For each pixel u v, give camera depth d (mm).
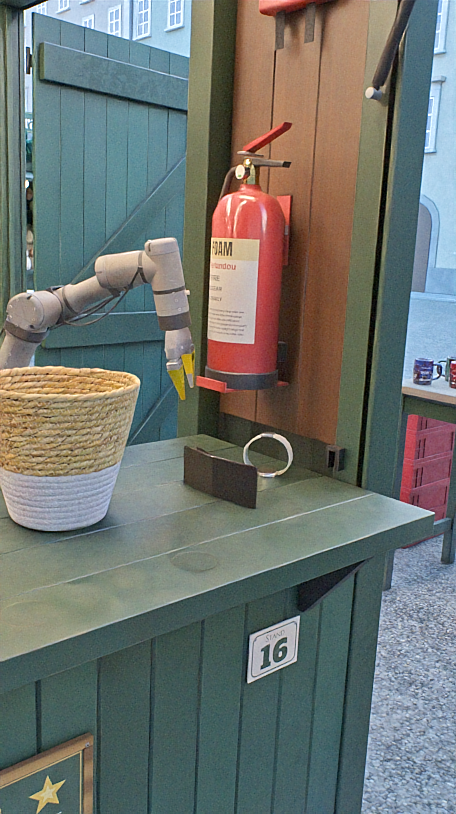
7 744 1006
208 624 1218
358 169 1356
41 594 940
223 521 1218
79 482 1108
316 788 1510
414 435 3378
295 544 1137
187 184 1706
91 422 1076
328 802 1549
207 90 1623
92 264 2648
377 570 1496
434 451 3512
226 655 1260
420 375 2850
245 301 1467
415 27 1265
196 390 1760
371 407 1390
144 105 2719
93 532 1147
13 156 2418
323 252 1496
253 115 1603
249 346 1487
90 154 2588
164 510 1255
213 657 1240
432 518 1303
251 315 1474
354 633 1485
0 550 1065
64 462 1084
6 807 1011
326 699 1475
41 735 1041
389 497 1476
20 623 868
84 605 917
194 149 1675
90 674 1077
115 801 1157
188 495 1335
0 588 952
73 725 1074
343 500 1349
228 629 1252
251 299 1467
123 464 1500
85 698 1079
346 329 1415
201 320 1720
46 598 931
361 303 1382
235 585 1006
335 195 1459
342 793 1566
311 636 1404
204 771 1279
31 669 818
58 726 1057
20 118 2411
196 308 1728
